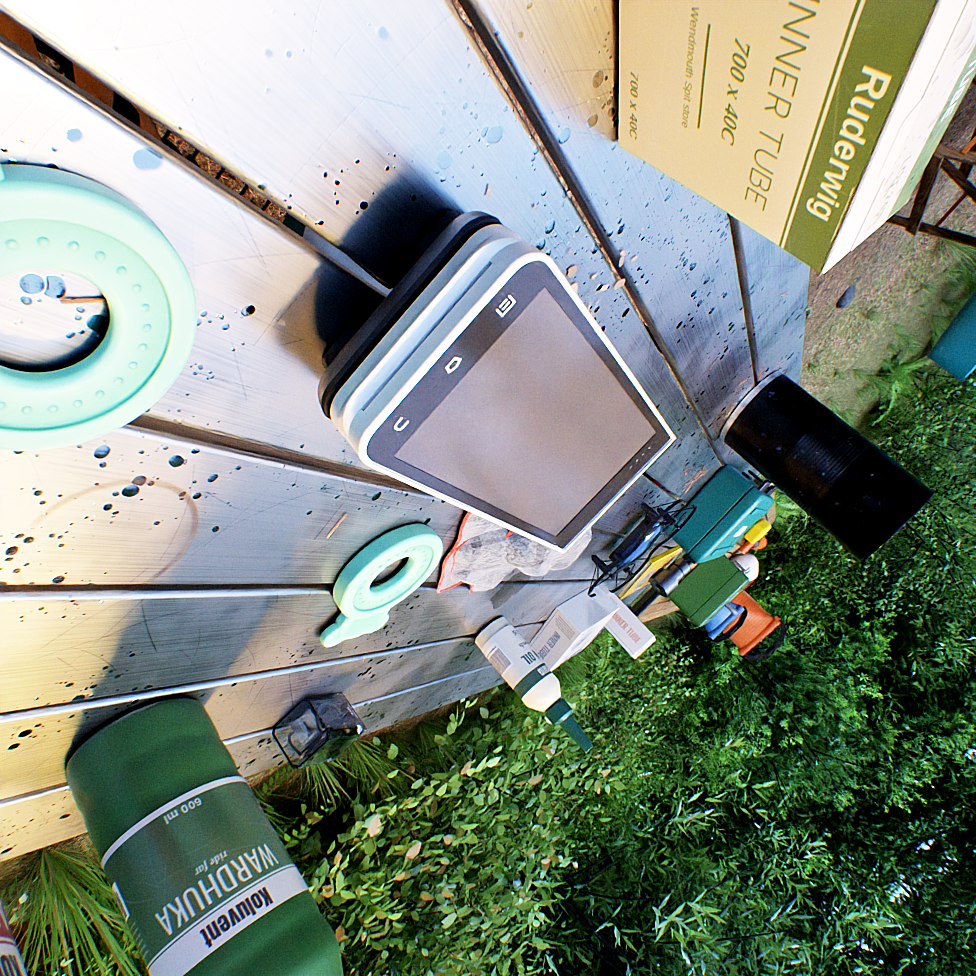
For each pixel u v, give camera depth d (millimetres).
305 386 211
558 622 751
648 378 416
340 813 3084
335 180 162
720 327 438
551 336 192
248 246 159
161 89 120
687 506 829
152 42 113
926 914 8447
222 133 134
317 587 325
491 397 195
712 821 9105
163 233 142
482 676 757
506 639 579
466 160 186
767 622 2384
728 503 801
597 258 273
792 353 638
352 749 2446
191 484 207
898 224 3033
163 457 191
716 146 186
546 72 180
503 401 200
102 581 210
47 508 174
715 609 1658
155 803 256
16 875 1320
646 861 6090
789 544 7622
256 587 286
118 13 106
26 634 202
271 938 237
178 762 271
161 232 133
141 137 125
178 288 142
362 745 2547
